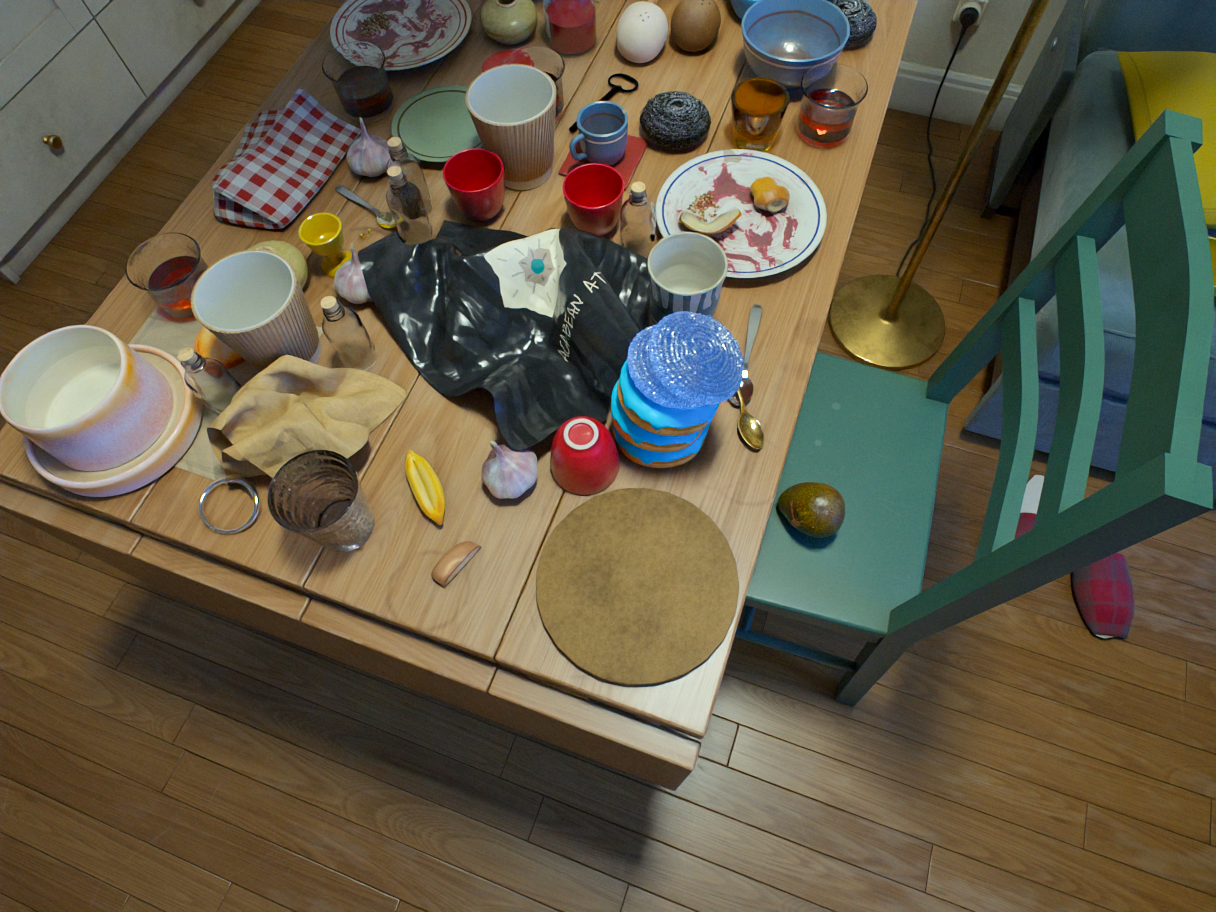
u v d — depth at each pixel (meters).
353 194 0.950
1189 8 1.428
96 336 0.762
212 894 1.274
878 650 1.046
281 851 1.300
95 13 1.844
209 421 0.813
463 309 0.815
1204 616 1.430
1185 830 1.273
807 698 1.386
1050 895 1.237
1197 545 1.492
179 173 2.032
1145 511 0.559
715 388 0.645
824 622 1.008
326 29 1.104
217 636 1.470
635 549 0.725
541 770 1.345
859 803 1.307
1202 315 0.601
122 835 1.318
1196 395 0.569
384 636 0.733
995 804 1.300
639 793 1.324
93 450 0.734
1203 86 1.275
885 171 1.960
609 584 0.711
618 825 1.304
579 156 0.933
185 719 1.402
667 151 0.973
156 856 1.302
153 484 0.783
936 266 1.818
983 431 1.543
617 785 1.331
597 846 1.289
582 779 1.337
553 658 0.692
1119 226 0.785
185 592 0.962
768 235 0.895
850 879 1.257
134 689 1.429
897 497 1.068
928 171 1.955
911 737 1.352
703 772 1.336
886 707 1.375
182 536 0.756
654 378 0.662
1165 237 0.667
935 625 0.895
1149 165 0.715
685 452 0.748
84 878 1.290
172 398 0.795
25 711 1.417
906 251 1.836
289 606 0.749
